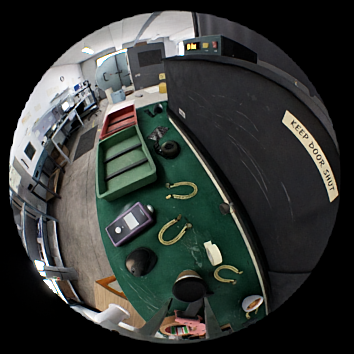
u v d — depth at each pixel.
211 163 0.303
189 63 0.173
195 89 0.226
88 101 2.544
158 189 0.340
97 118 2.359
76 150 1.716
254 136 0.142
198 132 0.329
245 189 0.214
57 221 0.914
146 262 0.210
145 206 0.284
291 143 0.077
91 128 2.092
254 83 0.084
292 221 0.091
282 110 0.069
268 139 0.117
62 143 1.816
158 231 0.278
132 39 1.629
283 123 0.078
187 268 0.221
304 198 0.068
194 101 0.263
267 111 0.094
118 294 0.250
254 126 0.133
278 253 0.114
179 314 0.107
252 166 0.174
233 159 0.224
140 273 0.200
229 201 0.278
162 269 0.222
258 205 0.181
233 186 0.259
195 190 0.329
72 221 0.981
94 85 3.438
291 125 0.066
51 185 1.097
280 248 0.112
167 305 0.074
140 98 0.758
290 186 0.096
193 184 0.337
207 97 0.205
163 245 0.258
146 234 0.274
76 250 0.776
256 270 0.173
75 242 0.834
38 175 0.645
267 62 0.098
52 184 1.106
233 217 0.273
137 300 0.156
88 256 0.769
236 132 0.181
